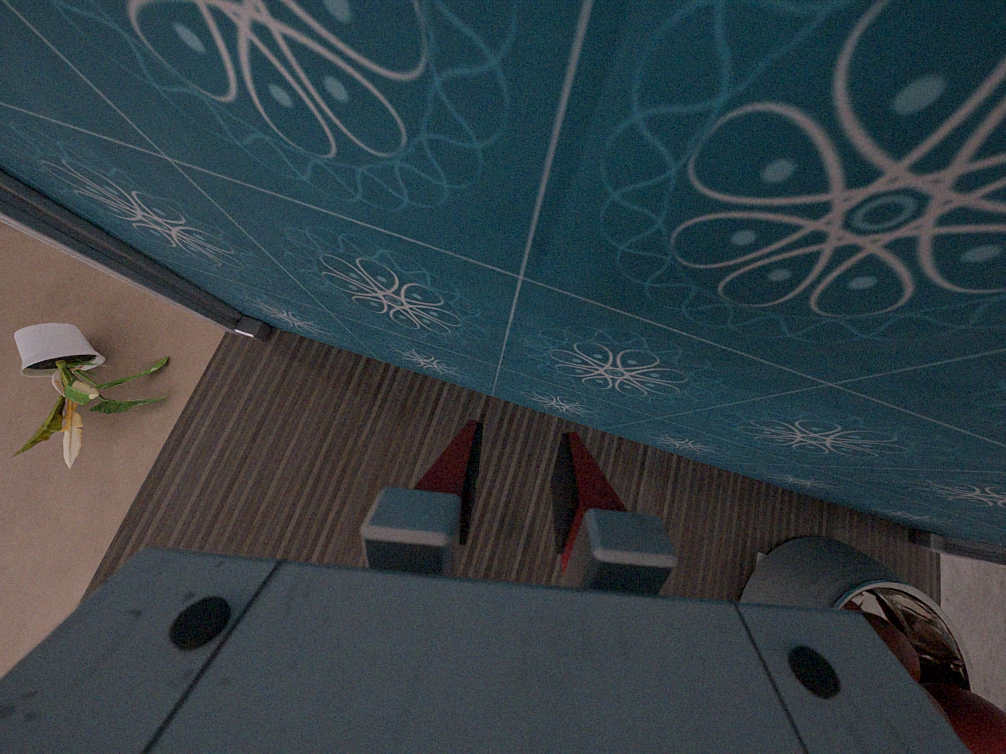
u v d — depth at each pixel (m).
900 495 0.253
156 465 0.299
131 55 0.073
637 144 0.060
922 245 0.062
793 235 0.069
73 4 0.065
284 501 0.307
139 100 0.085
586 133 0.061
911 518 0.330
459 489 0.074
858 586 0.297
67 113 0.099
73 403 0.949
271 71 0.067
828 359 0.108
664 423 0.252
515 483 0.338
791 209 0.064
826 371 0.115
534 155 0.069
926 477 0.194
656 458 0.364
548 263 0.103
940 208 0.055
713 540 0.353
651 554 0.062
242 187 0.111
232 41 0.063
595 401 0.249
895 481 0.220
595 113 0.057
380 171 0.086
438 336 0.207
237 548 0.294
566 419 0.359
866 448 0.177
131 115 0.092
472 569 0.316
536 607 0.051
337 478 0.317
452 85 0.060
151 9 0.062
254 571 0.050
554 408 0.320
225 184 0.112
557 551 0.088
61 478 0.962
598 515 0.068
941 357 0.091
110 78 0.081
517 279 0.117
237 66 0.068
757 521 0.364
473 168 0.076
